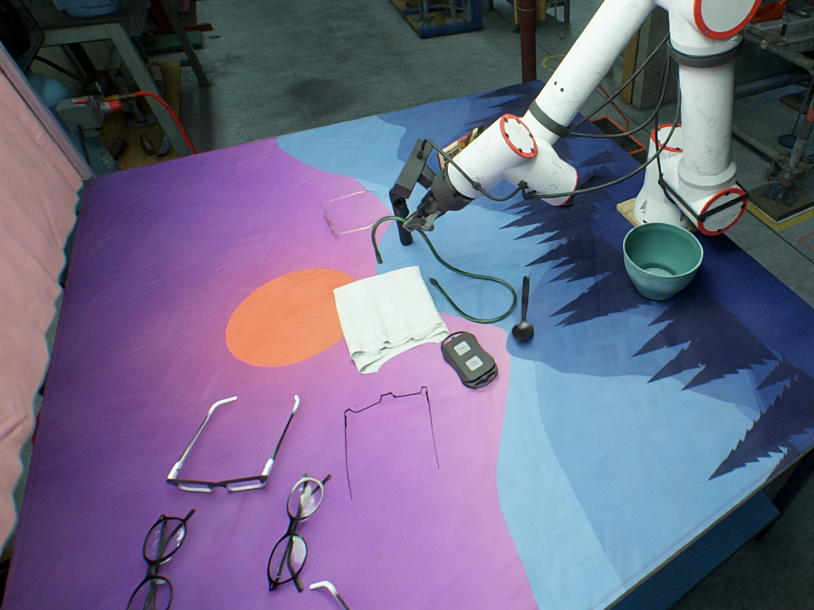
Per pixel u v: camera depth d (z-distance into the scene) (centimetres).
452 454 77.9
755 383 90.4
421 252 111.2
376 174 132.4
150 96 211.0
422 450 78.2
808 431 83.9
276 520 69.8
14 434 74.0
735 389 89.2
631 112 340.7
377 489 73.5
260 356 89.3
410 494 73.2
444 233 116.3
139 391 83.1
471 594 64.6
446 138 147.7
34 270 92.0
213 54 377.1
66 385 83.2
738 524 128.0
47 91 163.2
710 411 85.7
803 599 135.8
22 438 75.2
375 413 82.3
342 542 68.2
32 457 74.3
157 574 64.4
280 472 74.6
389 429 80.4
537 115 90.0
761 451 80.9
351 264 107.4
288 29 421.6
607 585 66.1
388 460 76.7
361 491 73.2
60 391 82.4
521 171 81.3
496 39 427.8
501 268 108.8
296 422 80.5
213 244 109.8
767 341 97.6
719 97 82.8
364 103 331.5
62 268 101.9
